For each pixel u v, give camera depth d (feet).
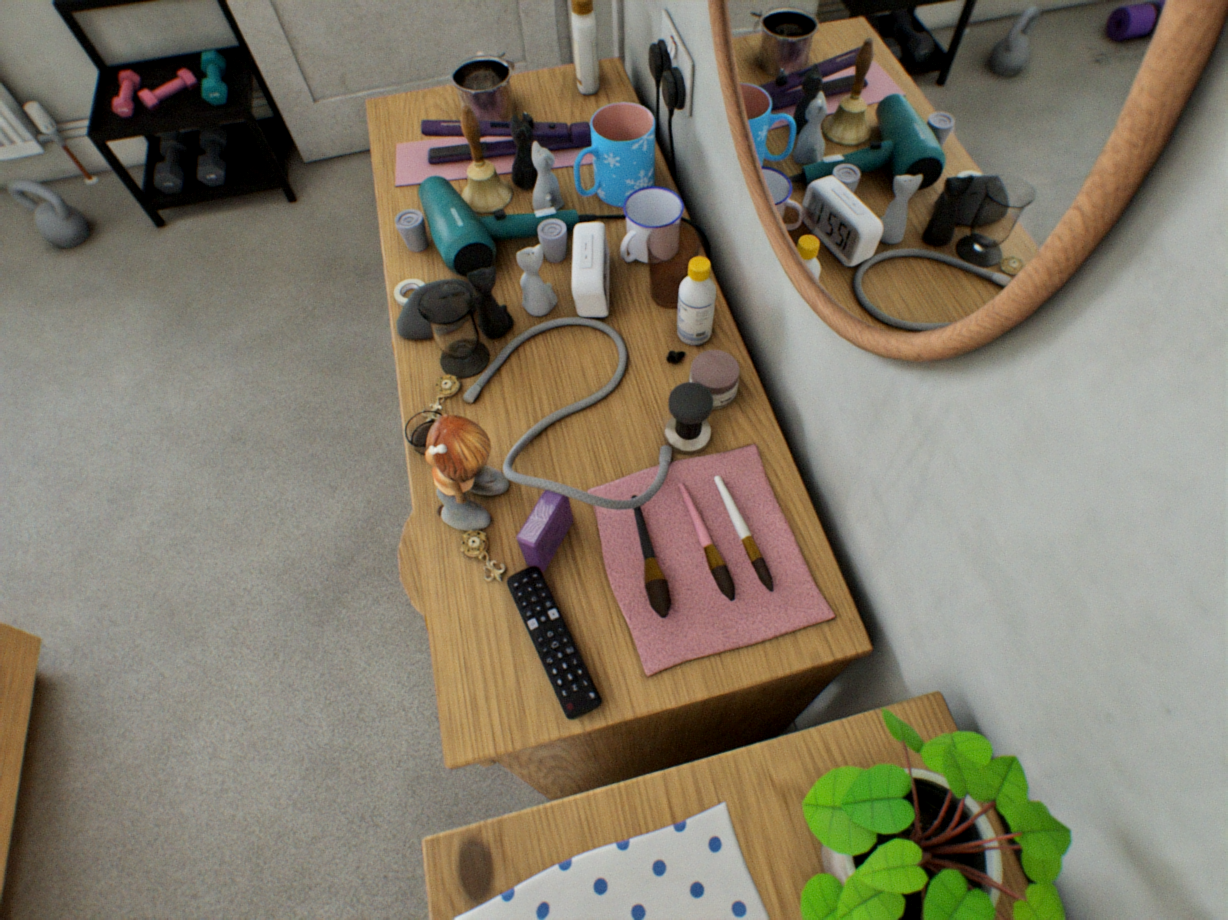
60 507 5.774
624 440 3.097
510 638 2.680
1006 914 1.893
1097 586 1.522
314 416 6.171
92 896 4.430
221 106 6.707
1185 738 1.378
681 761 4.303
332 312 6.748
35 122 7.047
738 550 2.827
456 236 3.357
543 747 2.769
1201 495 1.221
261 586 5.416
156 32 6.888
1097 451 1.434
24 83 6.969
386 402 6.230
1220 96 1.036
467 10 6.998
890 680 2.752
